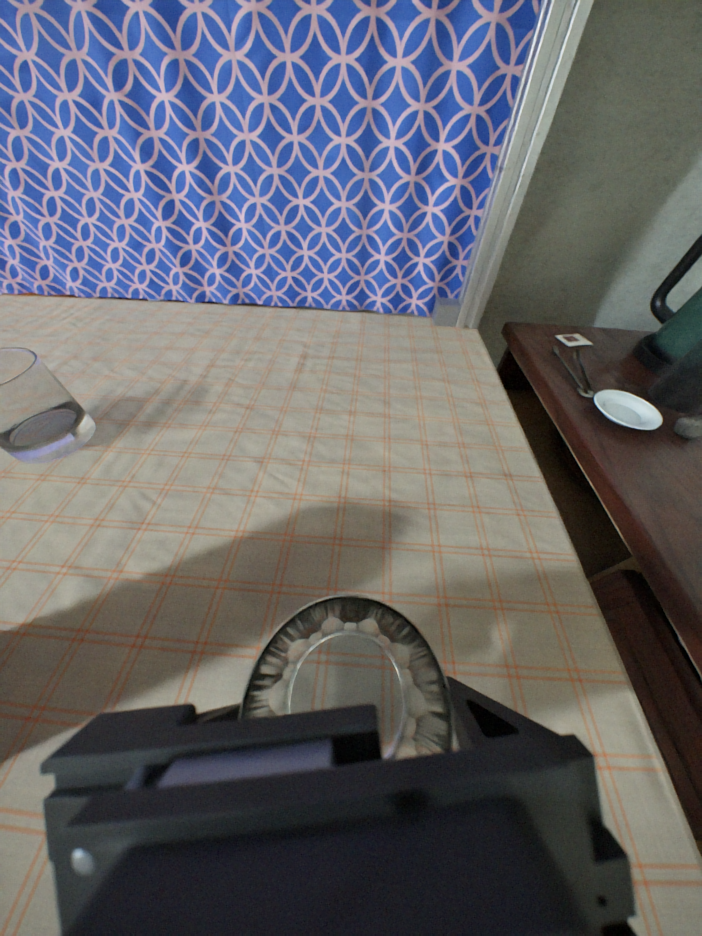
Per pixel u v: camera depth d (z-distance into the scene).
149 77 0.333
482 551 0.238
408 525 0.252
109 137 0.374
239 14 0.294
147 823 0.052
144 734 0.074
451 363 0.427
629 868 0.068
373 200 0.417
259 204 0.422
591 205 0.567
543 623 0.204
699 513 0.308
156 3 0.289
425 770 0.057
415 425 0.336
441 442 0.319
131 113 0.353
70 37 0.310
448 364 0.425
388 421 0.338
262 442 0.309
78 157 0.390
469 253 0.456
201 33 0.308
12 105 0.353
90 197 0.426
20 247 0.482
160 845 0.051
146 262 0.492
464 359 0.436
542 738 0.060
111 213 0.438
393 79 0.326
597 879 0.068
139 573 0.216
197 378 0.380
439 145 0.366
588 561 0.429
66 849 0.052
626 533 0.312
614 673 0.186
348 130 0.358
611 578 0.328
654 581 0.279
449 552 0.237
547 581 0.224
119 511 0.250
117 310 0.506
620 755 0.160
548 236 0.611
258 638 0.192
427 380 0.396
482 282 0.453
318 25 0.299
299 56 0.315
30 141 0.379
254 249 0.469
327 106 0.344
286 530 0.244
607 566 0.425
